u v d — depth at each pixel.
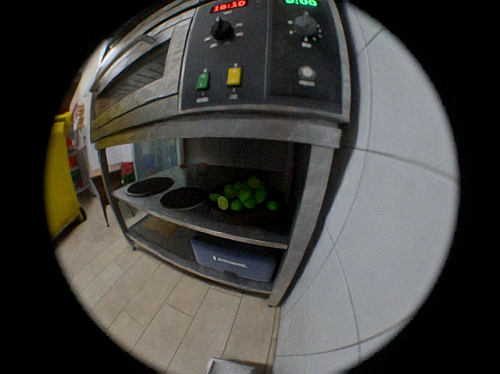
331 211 0.286
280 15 0.113
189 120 0.277
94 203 1.140
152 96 0.226
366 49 0.092
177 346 0.254
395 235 0.086
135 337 0.195
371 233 0.131
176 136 0.278
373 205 0.138
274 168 1.184
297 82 0.169
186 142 1.278
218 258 0.511
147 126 0.308
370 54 0.089
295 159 1.116
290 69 0.162
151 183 0.698
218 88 0.199
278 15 0.114
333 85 0.156
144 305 0.395
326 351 0.087
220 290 0.616
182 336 0.314
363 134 0.169
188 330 0.354
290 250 0.341
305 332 0.189
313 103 0.178
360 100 0.162
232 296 0.587
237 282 0.510
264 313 0.497
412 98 0.052
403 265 0.061
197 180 0.823
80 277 0.265
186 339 0.305
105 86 0.238
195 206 0.514
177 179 0.822
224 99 0.205
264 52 0.159
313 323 0.181
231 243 0.503
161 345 0.226
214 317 0.454
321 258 0.280
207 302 0.530
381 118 0.116
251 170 1.117
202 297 0.554
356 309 0.097
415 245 0.054
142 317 0.324
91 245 0.567
